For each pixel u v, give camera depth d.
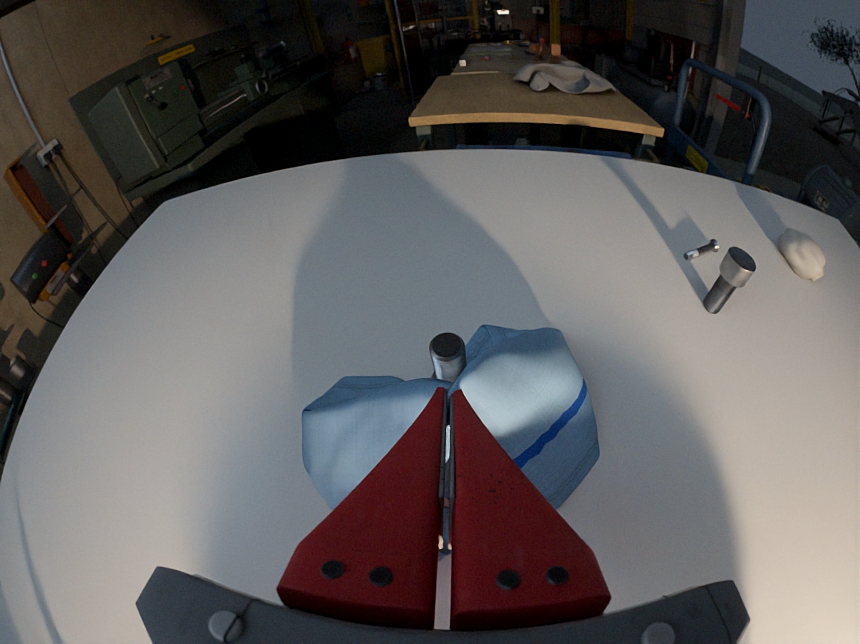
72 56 0.496
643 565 0.132
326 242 0.359
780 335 0.196
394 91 4.012
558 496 0.165
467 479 0.078
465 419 0.114
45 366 0.336
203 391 0.255
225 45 1.328
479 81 0.711
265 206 0.453
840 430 0.121
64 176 0.735
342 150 2.226
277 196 0.467
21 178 0.409
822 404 0.143
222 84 1.435
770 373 0.180
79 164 0.799
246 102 1.694
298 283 0.323
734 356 0.199
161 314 0.338
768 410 0.163
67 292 0.864
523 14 2.444
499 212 0.348
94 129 0.742
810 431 0.137
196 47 1.125
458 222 0.345
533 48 0.915
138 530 0.171
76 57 0.522
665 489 0.157
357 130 2.988
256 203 0.469
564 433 0.180
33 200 0.487
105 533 0.165
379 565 0.050
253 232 0.409
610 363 0.220
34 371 0.536
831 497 0.095
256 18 2.496
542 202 0.352
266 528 0.178
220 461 0.212
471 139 1.026
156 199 1.092
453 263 0.306
